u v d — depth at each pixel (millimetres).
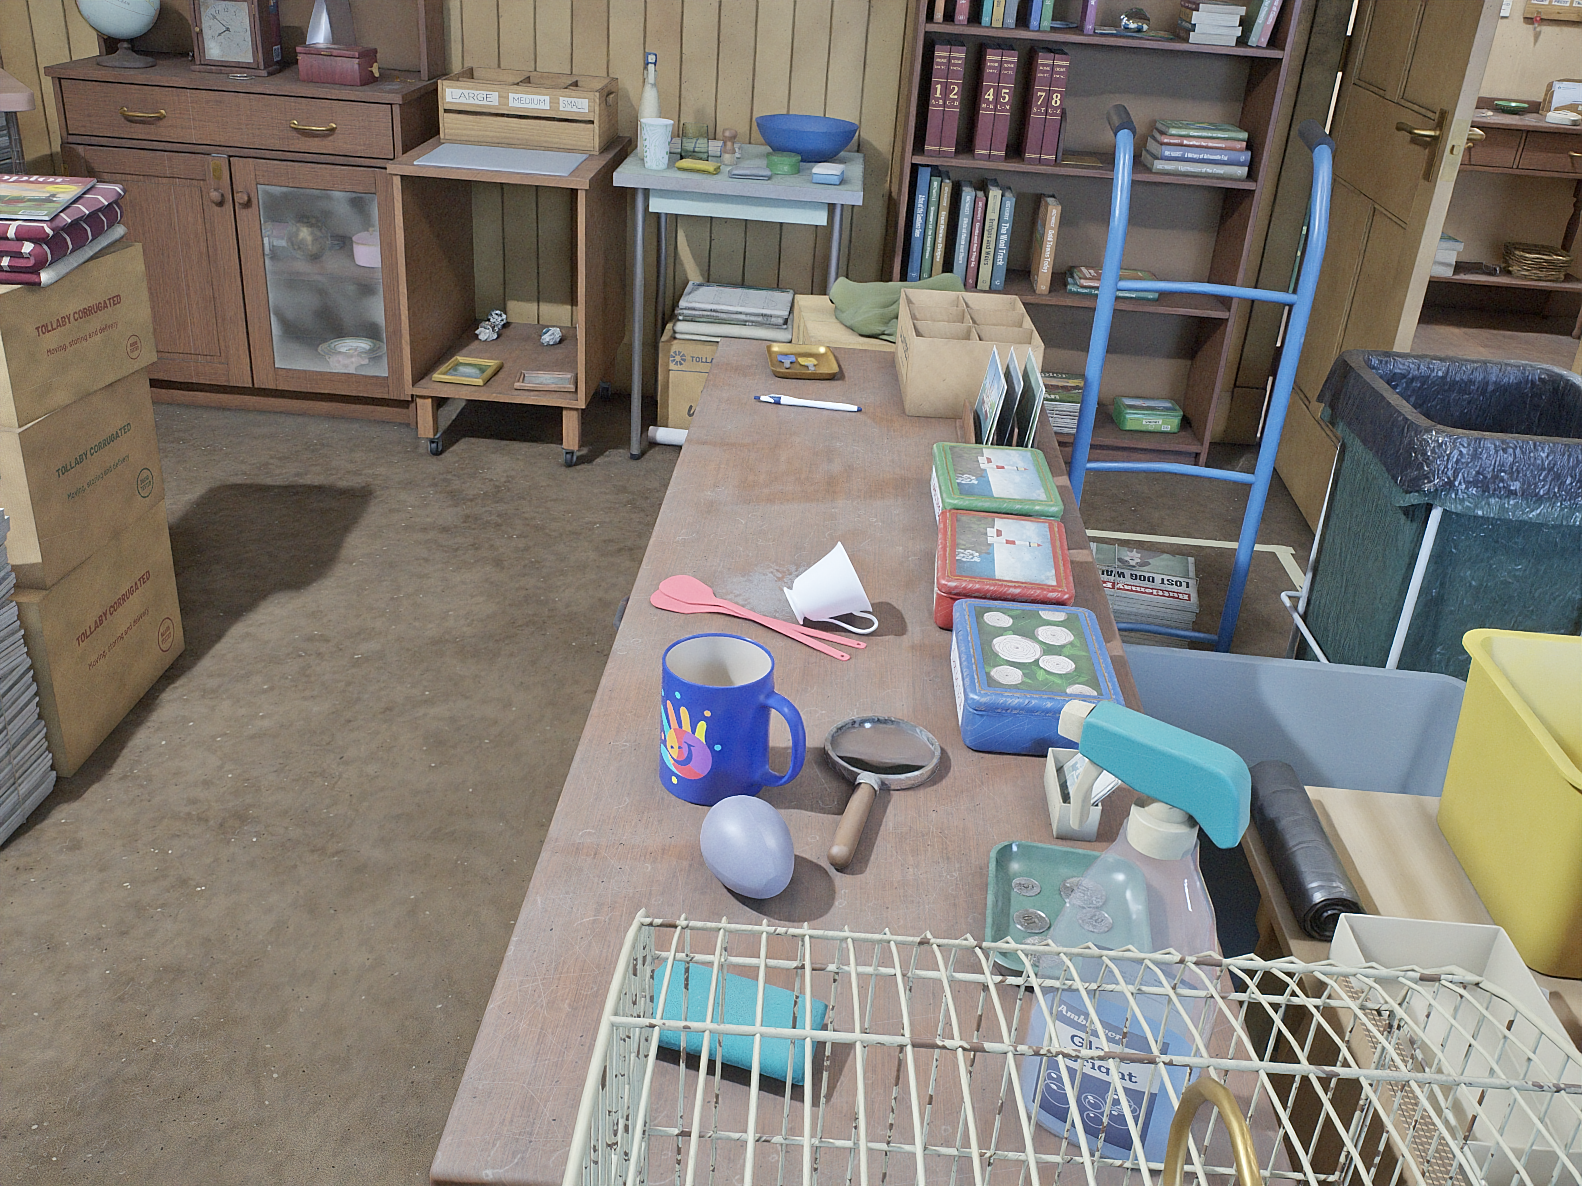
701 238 4001
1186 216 3885
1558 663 1424
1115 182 2004
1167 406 3961
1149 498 3740
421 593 2984
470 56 3818
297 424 3805
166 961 1959
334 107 3476
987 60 3492
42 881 2090
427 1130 1729
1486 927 1219
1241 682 1987
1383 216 3327
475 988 1952
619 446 3820
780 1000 820
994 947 445
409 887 2133
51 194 2192
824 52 3766
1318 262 2005
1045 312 4023
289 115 3490
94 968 1937
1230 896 1680
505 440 3803
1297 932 1312
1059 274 3951
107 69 3491
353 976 1957
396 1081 1795
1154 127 3690
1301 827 1372
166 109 3500
